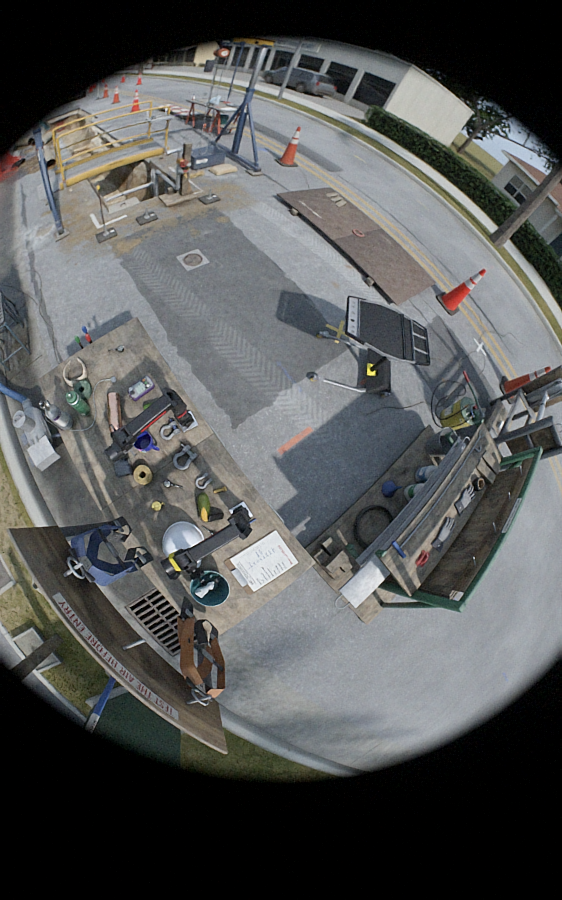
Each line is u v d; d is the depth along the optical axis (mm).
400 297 3335
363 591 1620
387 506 2425
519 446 2259
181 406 1084
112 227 2744
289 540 1419
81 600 475
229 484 1441
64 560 536
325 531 2230
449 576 1418
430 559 1545
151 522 1280
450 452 2339
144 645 558
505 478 1810
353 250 3421
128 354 1513
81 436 1309
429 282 3672
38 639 1181
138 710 1099
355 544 2247
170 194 3157
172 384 1527
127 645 463
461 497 1732
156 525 1282
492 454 1954
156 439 1416
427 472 2433
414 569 1500
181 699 437
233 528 952
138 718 1002
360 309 2228
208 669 680
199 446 1463
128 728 818
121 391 1441
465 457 1859
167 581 1201
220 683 584
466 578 1221
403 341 2242
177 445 1436
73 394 1160
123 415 1406
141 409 1442
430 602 1273
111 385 1435
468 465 1846
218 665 675
